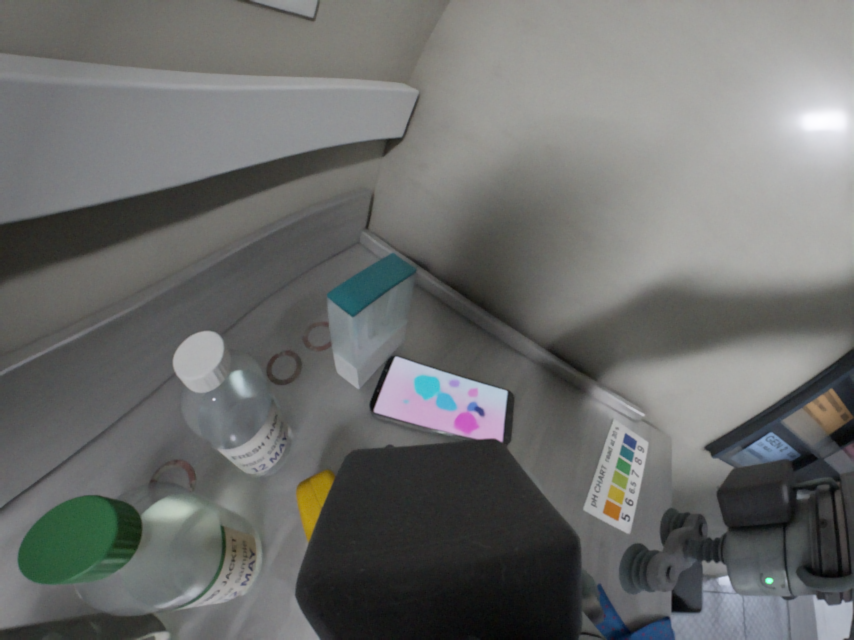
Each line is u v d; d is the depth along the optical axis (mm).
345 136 134
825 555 87
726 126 215
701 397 444
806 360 382
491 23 145
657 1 137
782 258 294
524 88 197
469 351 318
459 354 306
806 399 395
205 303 71
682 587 1043
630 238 298
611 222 288
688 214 276
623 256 312
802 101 184
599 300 350
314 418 155
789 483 116
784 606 1567
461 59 167
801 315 337
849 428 464
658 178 255
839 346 360
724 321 355
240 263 97
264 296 142
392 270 186
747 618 1321
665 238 295
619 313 360
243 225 90
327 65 76
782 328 353
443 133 220
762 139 217
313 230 177
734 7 132
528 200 275
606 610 230
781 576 100
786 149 219
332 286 219
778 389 422
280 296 162
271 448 98
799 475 578
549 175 257
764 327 355
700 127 218
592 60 181
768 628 1346
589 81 195
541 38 163
